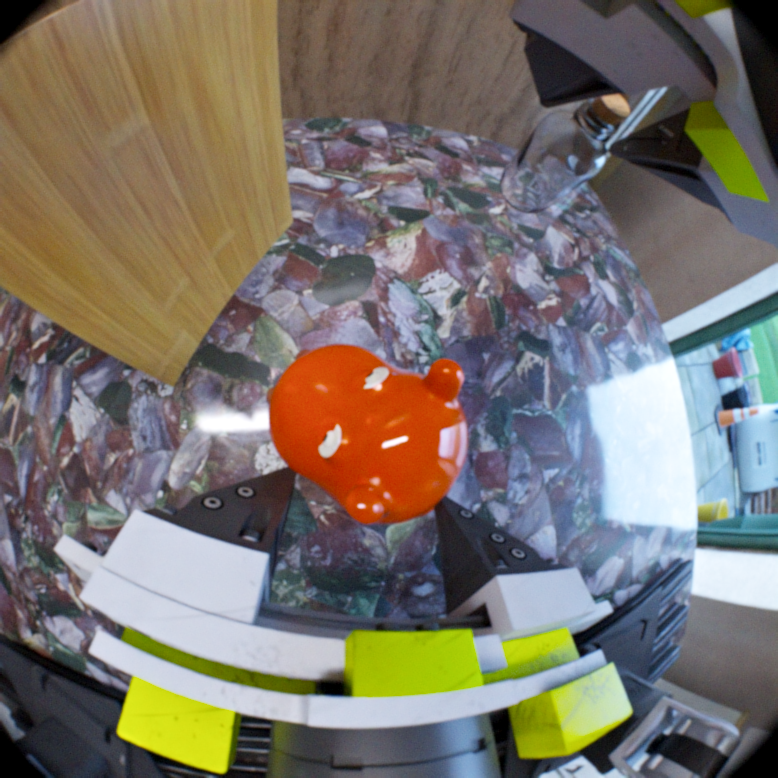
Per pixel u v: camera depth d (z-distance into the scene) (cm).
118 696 9.1
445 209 29.6
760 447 129.0
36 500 13.4
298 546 18.6
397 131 33.4
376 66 24.4
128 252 10.2
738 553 51.9
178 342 18.1
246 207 17.7
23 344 16.2
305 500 19.6
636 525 24.0
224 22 5.2
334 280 24.5
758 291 44.0
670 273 68.0
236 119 11.2
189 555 5.4
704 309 61.7
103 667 10.4
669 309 71.6
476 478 22.2
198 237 14.9
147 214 10.1
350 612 17.8
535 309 28.0
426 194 29.8
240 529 7.1
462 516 12.0
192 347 20.1
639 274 36.1
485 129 35.6
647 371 30.1
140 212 9.6
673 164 5.4
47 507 13.7
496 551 9.6
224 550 6.0
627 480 25.1
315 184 27.4
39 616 9.4
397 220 27.7
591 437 25.4
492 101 30.0
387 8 15.6
